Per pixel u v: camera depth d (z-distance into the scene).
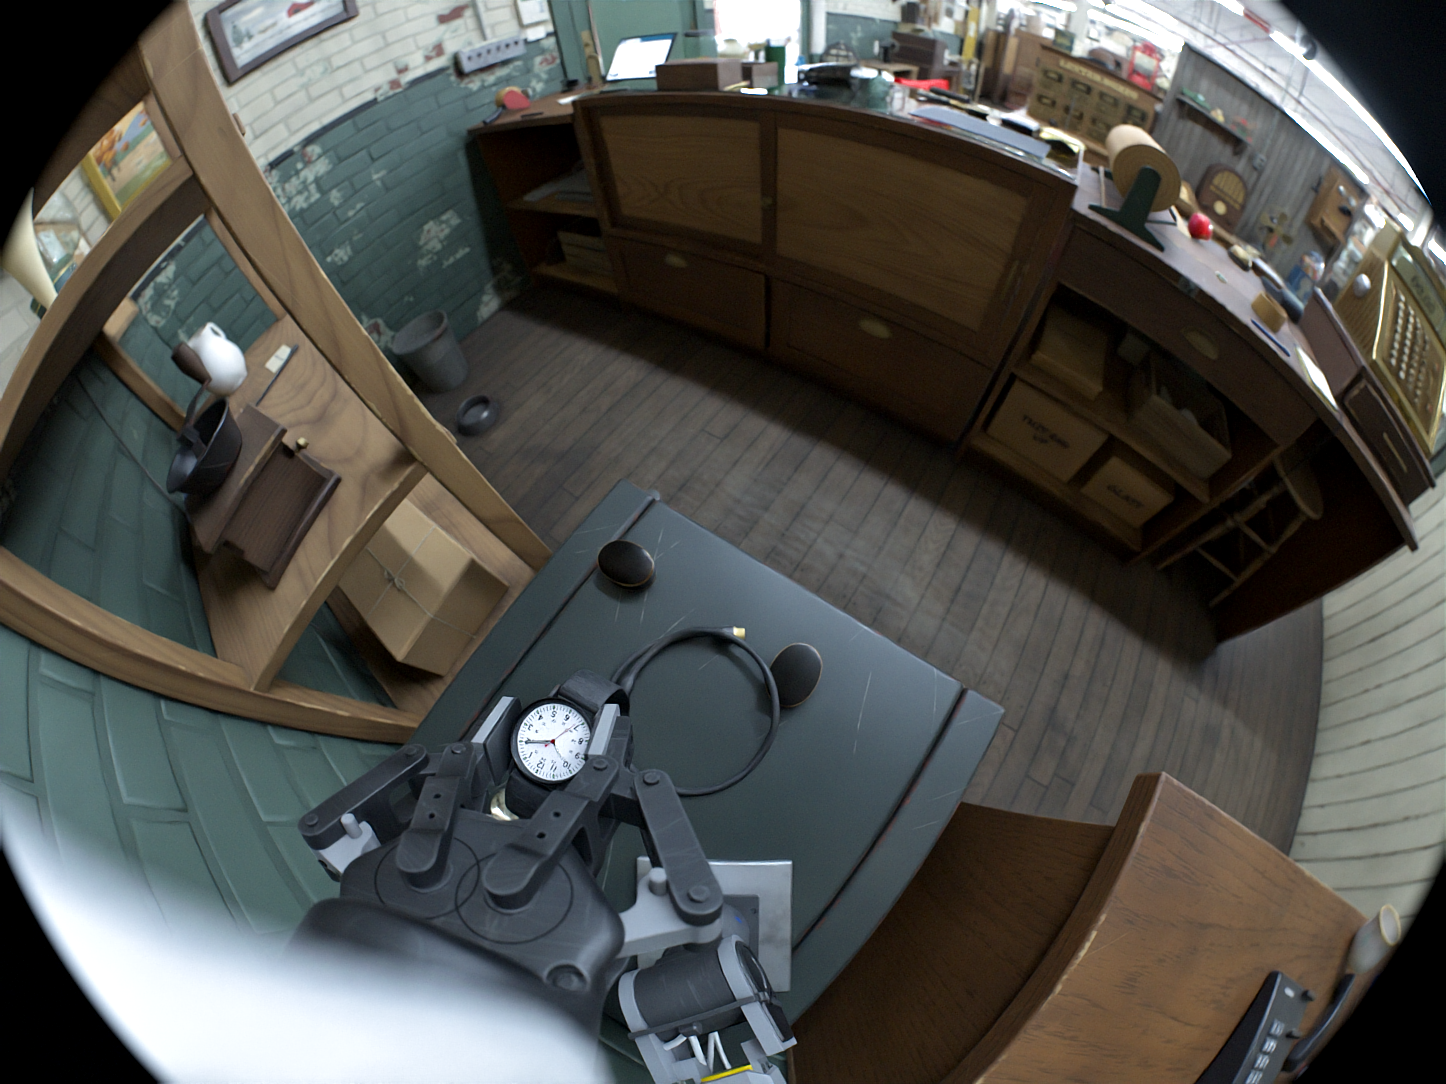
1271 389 0.466
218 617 0.334
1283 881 0.122
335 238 1.044
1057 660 1.084
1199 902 0.151
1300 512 0.647
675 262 1.315
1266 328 0.434
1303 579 0.665
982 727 0.386
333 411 0.451
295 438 0.441
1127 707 0.995
